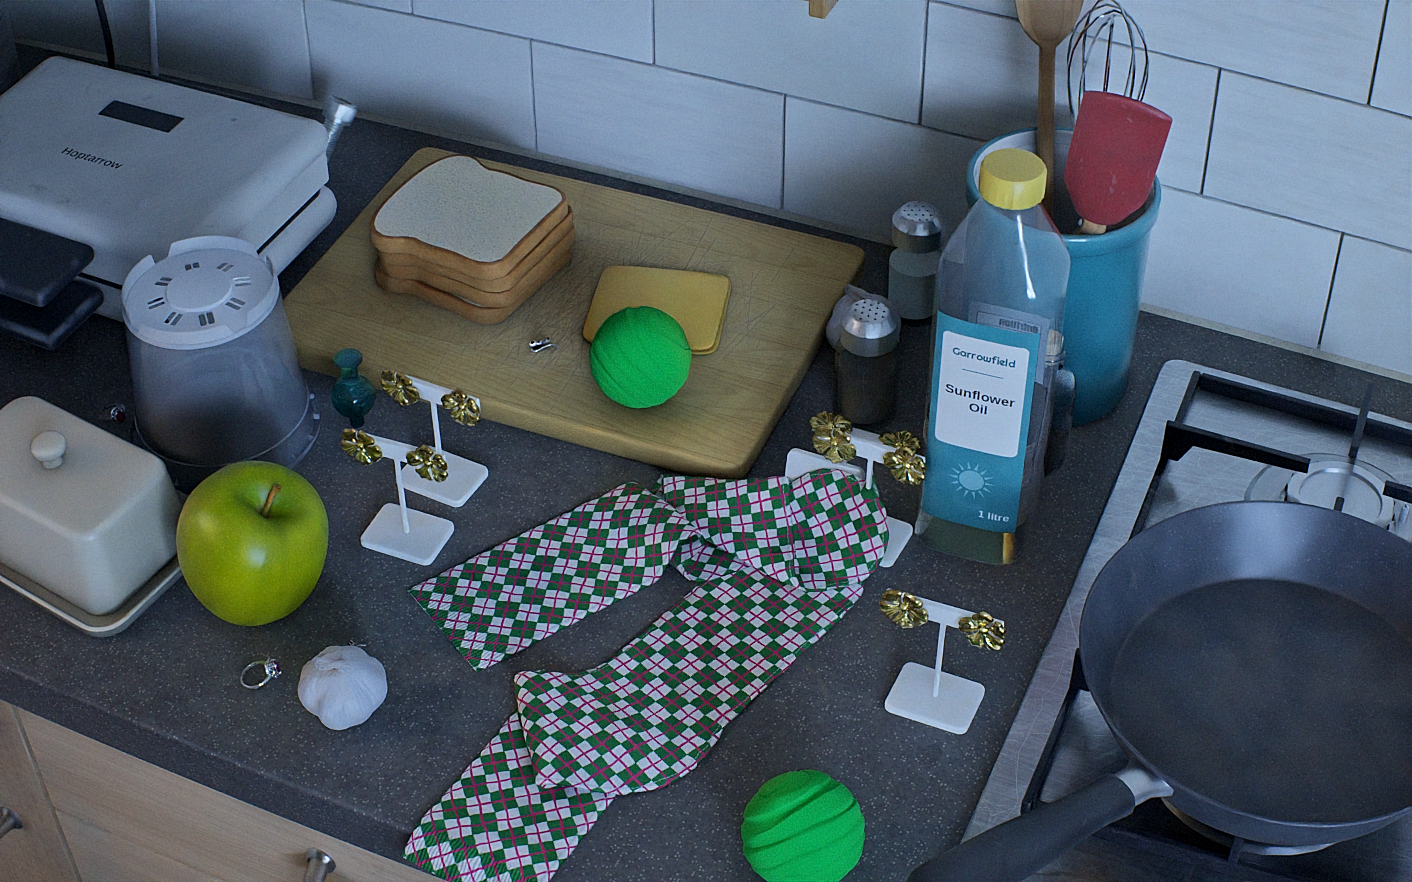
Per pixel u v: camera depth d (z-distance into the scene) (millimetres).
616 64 1531
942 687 1206
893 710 1196
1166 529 1185
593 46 1529
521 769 1165
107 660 1226
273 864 1294
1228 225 1404
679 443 1344
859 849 1083
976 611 1258
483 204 1450
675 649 1234
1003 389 1190
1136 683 1147
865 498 1278
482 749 1179
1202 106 1355
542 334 1426
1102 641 1147
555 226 1452
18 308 1412
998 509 1250
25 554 1253
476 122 1620
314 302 1454
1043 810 1010
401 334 1427
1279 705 1133
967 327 1171
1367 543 1182
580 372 1396
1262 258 1409
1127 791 1034
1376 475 1334
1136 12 1331
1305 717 1126
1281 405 1381
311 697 1171
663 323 1338
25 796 1392
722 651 1232
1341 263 1384
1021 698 1206
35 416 1291
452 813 1141
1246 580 1205
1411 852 1107
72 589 1242
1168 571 1191
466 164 1487
